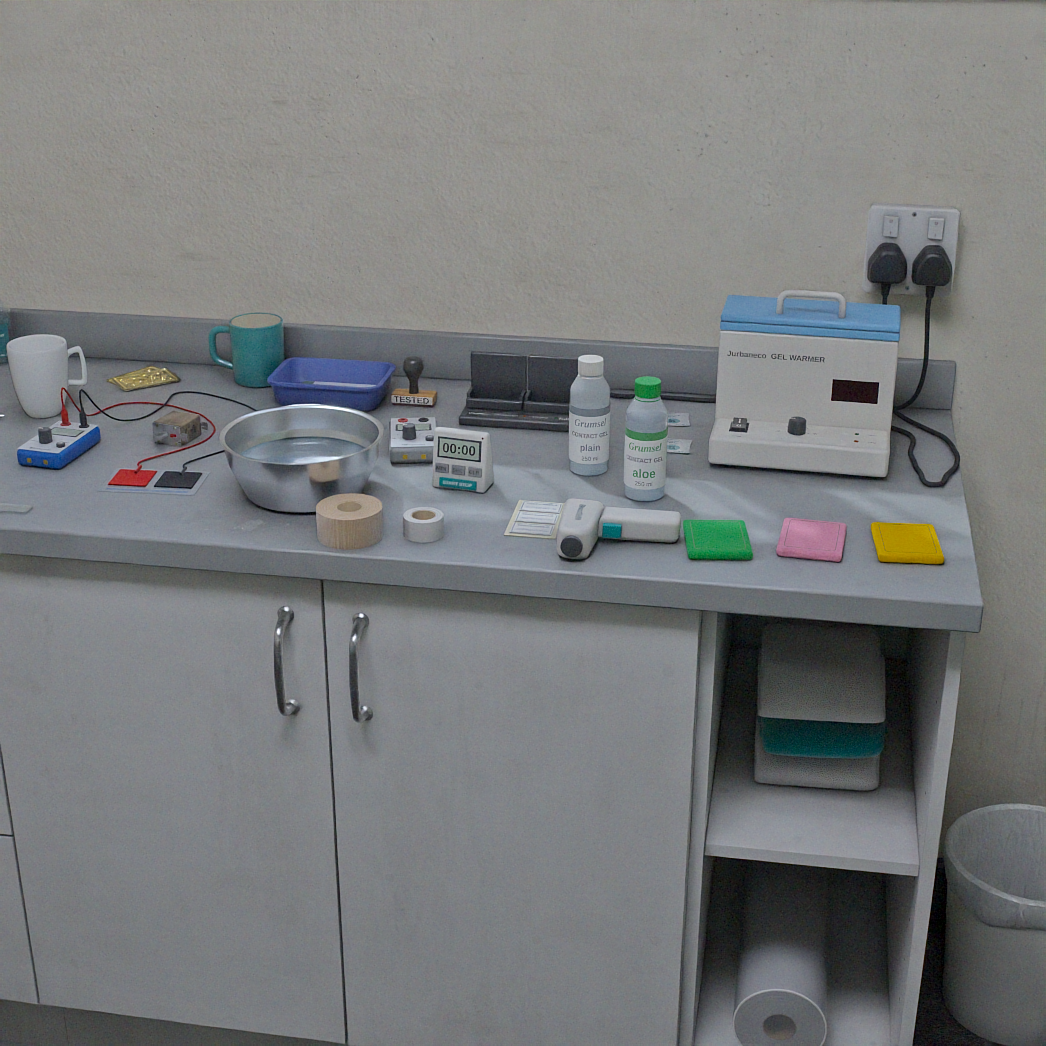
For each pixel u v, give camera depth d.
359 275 2.465
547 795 2.050
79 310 2.567
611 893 2.093
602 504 1.973
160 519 2.023
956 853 2.530
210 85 2.386
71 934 2.278
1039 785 2.616
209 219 2.470
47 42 2.402
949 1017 2.547
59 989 2.324
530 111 2.323
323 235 2.450
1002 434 2.395
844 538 1.960
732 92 2.265
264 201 2.444
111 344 2.561
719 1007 2.320
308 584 1.986
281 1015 2.271
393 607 1.979
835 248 2.328
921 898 2.041
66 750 2.150
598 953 2.135
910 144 2.252
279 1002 2.262
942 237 2.259
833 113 2.253
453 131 2.353
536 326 2.450
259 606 2.010
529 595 1.915
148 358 2.560
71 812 2.190
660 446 2.047
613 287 2.406
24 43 2.408
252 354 2.427
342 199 2.422
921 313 2.344
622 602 1.898
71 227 2.513
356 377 2.446
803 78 2.241
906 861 2.042
